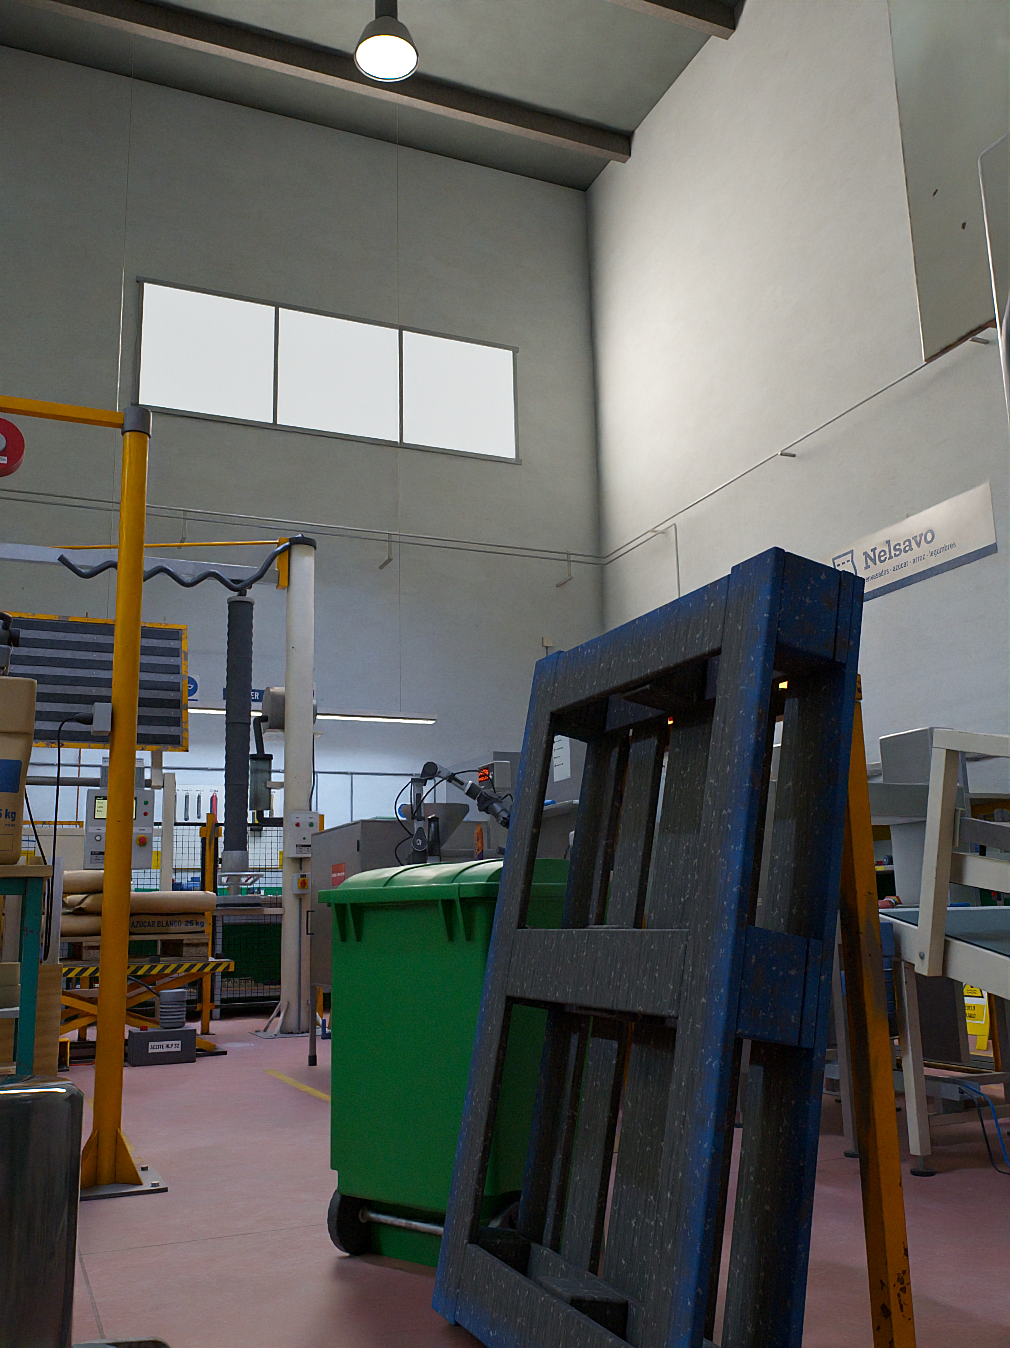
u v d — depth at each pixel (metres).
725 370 9.783
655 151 11.112
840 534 8.300
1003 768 6.831
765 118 9.461
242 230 10.789
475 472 11.274
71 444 9.786
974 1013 5.915
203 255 10.587
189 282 10.483
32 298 9.893
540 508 11.486
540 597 11.292
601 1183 1.907
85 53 10.333
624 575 11.182
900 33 0.646
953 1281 2.221
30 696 3.145
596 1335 1.548
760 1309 1.480
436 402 11.238
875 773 7.646
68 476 9.725
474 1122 2.066
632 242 11.429
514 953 2.094
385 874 2.559
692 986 1.552
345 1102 2.477
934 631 7.403
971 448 7.207
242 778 7.644
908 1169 3.185
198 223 10.628
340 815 10.088
